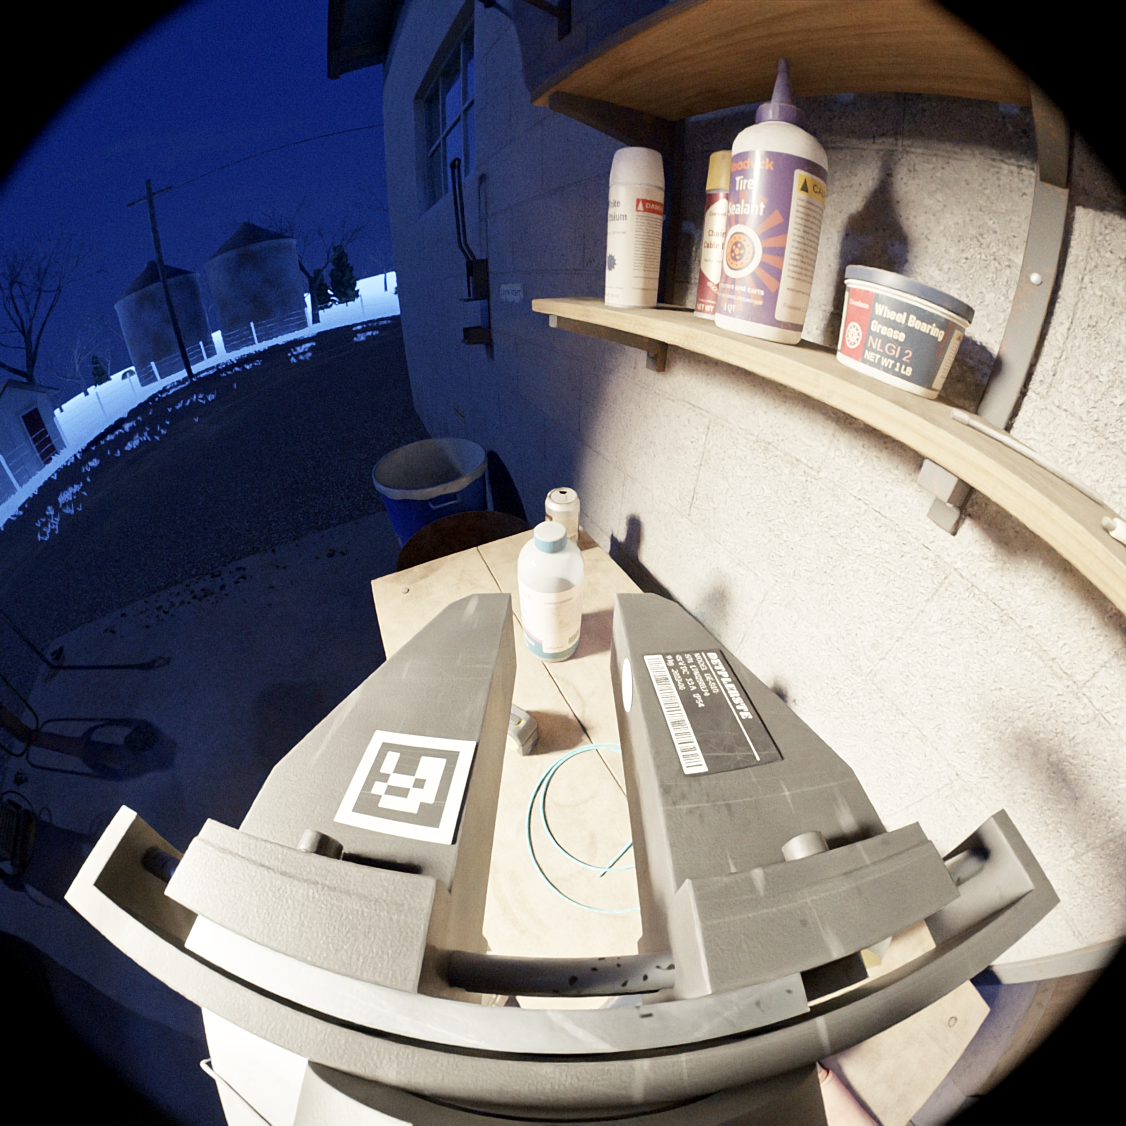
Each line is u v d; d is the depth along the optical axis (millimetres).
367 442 3334
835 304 317
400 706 64
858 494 384
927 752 344
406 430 3502
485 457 1527
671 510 732
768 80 173
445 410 2396
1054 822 161
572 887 354
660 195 314
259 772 1124
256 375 7207
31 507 3256
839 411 370
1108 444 112
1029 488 106
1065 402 140
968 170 115
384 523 2319
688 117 319
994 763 252
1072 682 168
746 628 635
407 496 1354
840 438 382
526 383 1140
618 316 356
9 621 900
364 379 5285
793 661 552
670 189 404
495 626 86
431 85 1031
